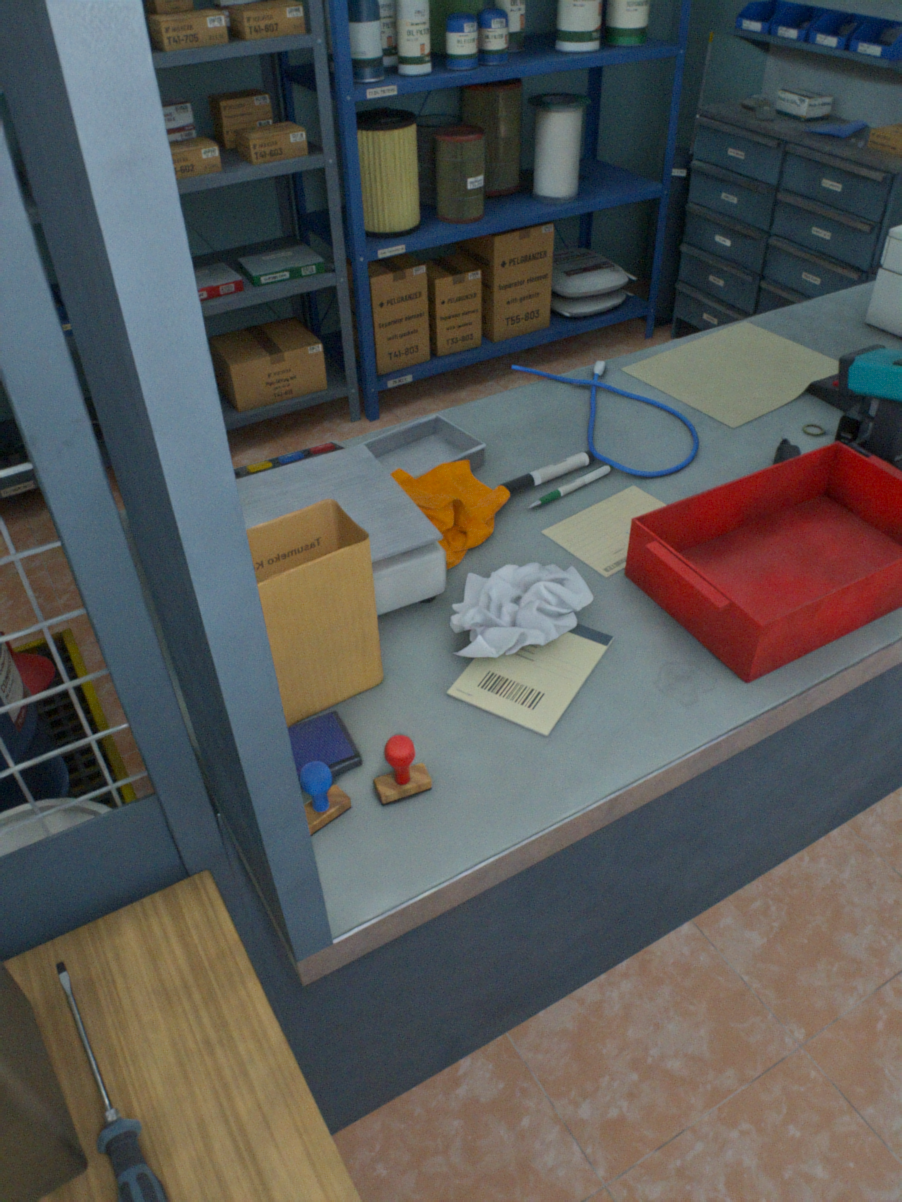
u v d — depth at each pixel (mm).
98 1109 674
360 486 970
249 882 912
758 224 2880
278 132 2429
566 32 2695
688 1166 1337
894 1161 1328
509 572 932
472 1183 1329
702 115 2918
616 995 1545
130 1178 613
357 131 2588
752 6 2781
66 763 1795
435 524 998
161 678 684
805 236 2739
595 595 959
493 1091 1430
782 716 850
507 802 762
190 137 2488
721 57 3120
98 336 417
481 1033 1449
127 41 287
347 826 747
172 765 741
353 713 841
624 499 1086
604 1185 1322
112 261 325
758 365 1343
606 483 1116
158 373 357
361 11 2330
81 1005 737
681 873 1492
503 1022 1470
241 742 499
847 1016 1501
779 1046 1468
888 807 1819
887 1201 1288
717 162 2933
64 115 305
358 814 756
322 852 729
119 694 675
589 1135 1376
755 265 2952
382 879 709
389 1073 1357
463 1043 1435
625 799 779
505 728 823
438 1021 1338
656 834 1351
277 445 2934
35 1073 614
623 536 1031
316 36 2293
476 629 867
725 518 1010
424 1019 1309
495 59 2585
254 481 982
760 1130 1372
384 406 3109
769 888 1691
